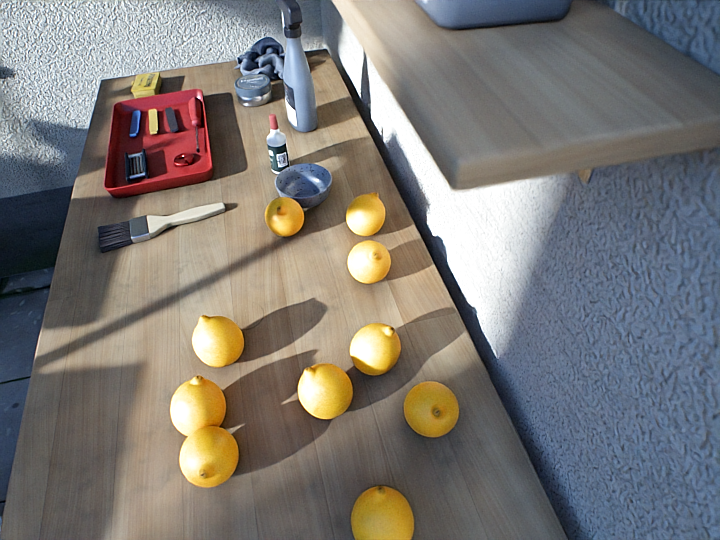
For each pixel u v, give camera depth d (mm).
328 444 577
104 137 1042
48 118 1457
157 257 792
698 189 298
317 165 877
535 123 229
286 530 513
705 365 319
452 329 686
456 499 532
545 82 257
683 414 346
